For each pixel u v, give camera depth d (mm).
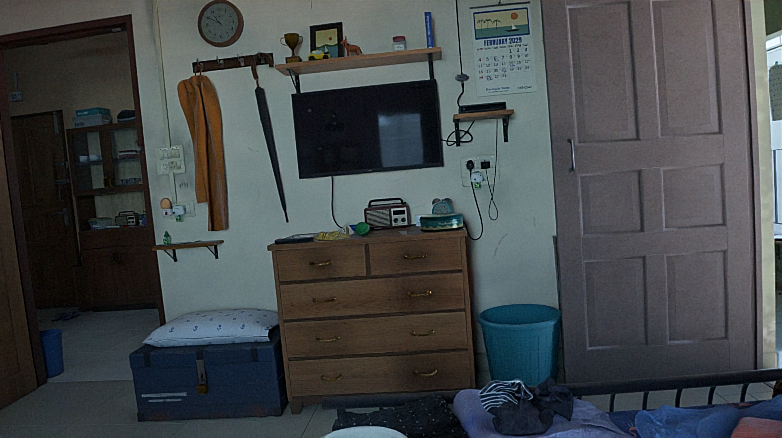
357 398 1349
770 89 3500
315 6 2721
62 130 5330
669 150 2280
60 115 5318
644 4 2235
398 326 2386
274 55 2760
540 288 2754
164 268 2912
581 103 2300
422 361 2391
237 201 2845
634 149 2292
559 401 1230
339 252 2379
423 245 2345
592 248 2344
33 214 5438
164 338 2499
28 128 5360
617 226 2333
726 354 2335
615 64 2272
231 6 2717
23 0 2847
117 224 5239
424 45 2694
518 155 2704
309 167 2716
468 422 1110
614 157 2302
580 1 2256
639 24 2244
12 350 2873
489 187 2706
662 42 2248
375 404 1340
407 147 2667
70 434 2406
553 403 1219
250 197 2837
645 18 2240
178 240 2891
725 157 2262
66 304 5495
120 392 2919
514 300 2770
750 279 2337
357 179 2782
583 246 2346
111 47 5211
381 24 2702
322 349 2424
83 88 5272
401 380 2407
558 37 2277
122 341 4006
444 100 2710
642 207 2313
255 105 2792
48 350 3232
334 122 2686
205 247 2882
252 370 2439
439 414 1148
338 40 2691
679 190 2296
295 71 2668
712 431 1054
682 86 2256
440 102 2713
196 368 2453
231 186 2840
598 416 1203
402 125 2660
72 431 2438
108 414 2618
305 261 2395
